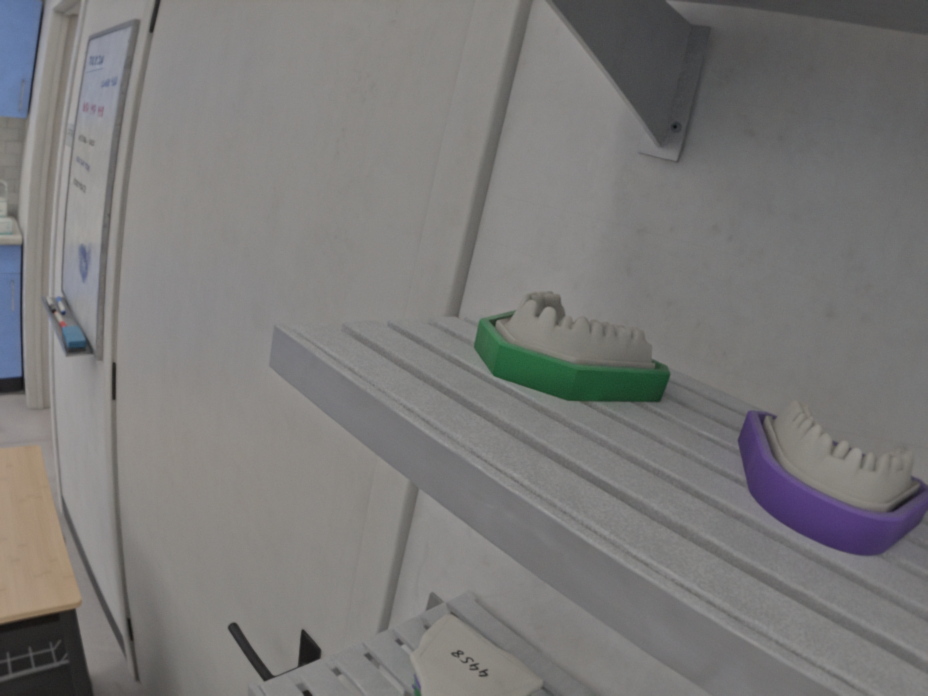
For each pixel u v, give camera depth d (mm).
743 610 131
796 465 188
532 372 248
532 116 410
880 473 171
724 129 317
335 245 584
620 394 258
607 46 269
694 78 319
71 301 1524
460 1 451
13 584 835
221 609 893
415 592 534
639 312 365
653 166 351
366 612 568
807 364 296
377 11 523
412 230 505
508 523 172
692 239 338
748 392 320
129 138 1069
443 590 507
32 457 1184
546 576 163
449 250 455
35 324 2629
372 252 544
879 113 255
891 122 252
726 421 269
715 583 141
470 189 436
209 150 794
